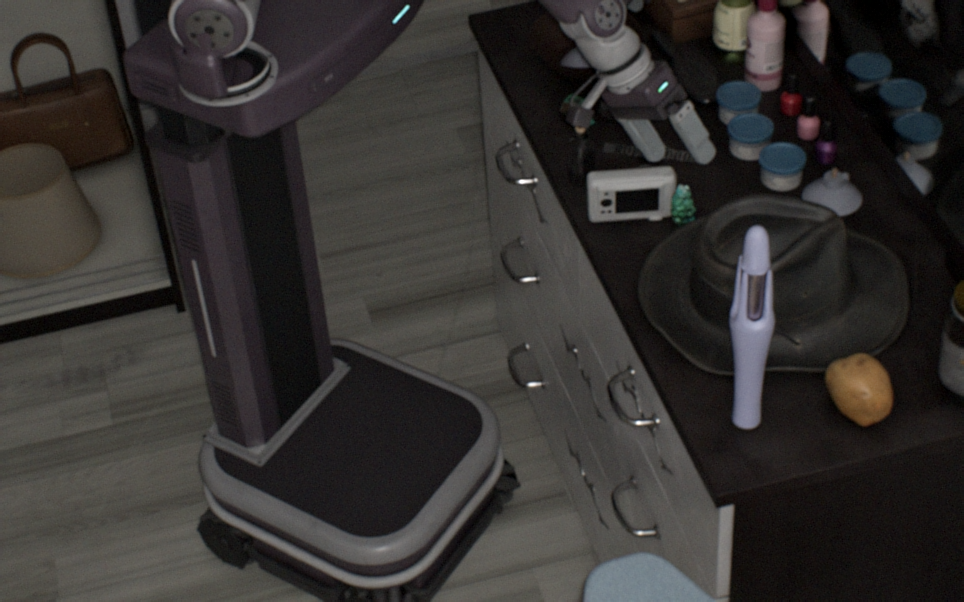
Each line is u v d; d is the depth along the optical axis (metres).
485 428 2.961
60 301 3.525
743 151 2.568
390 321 3.539
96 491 3.262
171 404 3.417
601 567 1.939
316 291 2.935
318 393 3.043
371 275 3.650
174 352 3.528
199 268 2.704
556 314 2.827
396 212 3.799
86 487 3.272
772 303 2.241
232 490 2.913
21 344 3.588
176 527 3.178
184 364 3.499
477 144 3.955
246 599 3.039
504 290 3.231
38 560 3.148
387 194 3.849
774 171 2.493
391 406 3.019
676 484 2.319
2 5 3.771
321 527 2.830
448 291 3.591
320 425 3.000
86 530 3.192
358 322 3.545
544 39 2.820
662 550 2.478
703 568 2.279
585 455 2.850
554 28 2.836
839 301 2.280
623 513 2.670
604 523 2.817
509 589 3.004
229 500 2.921
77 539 3.178
